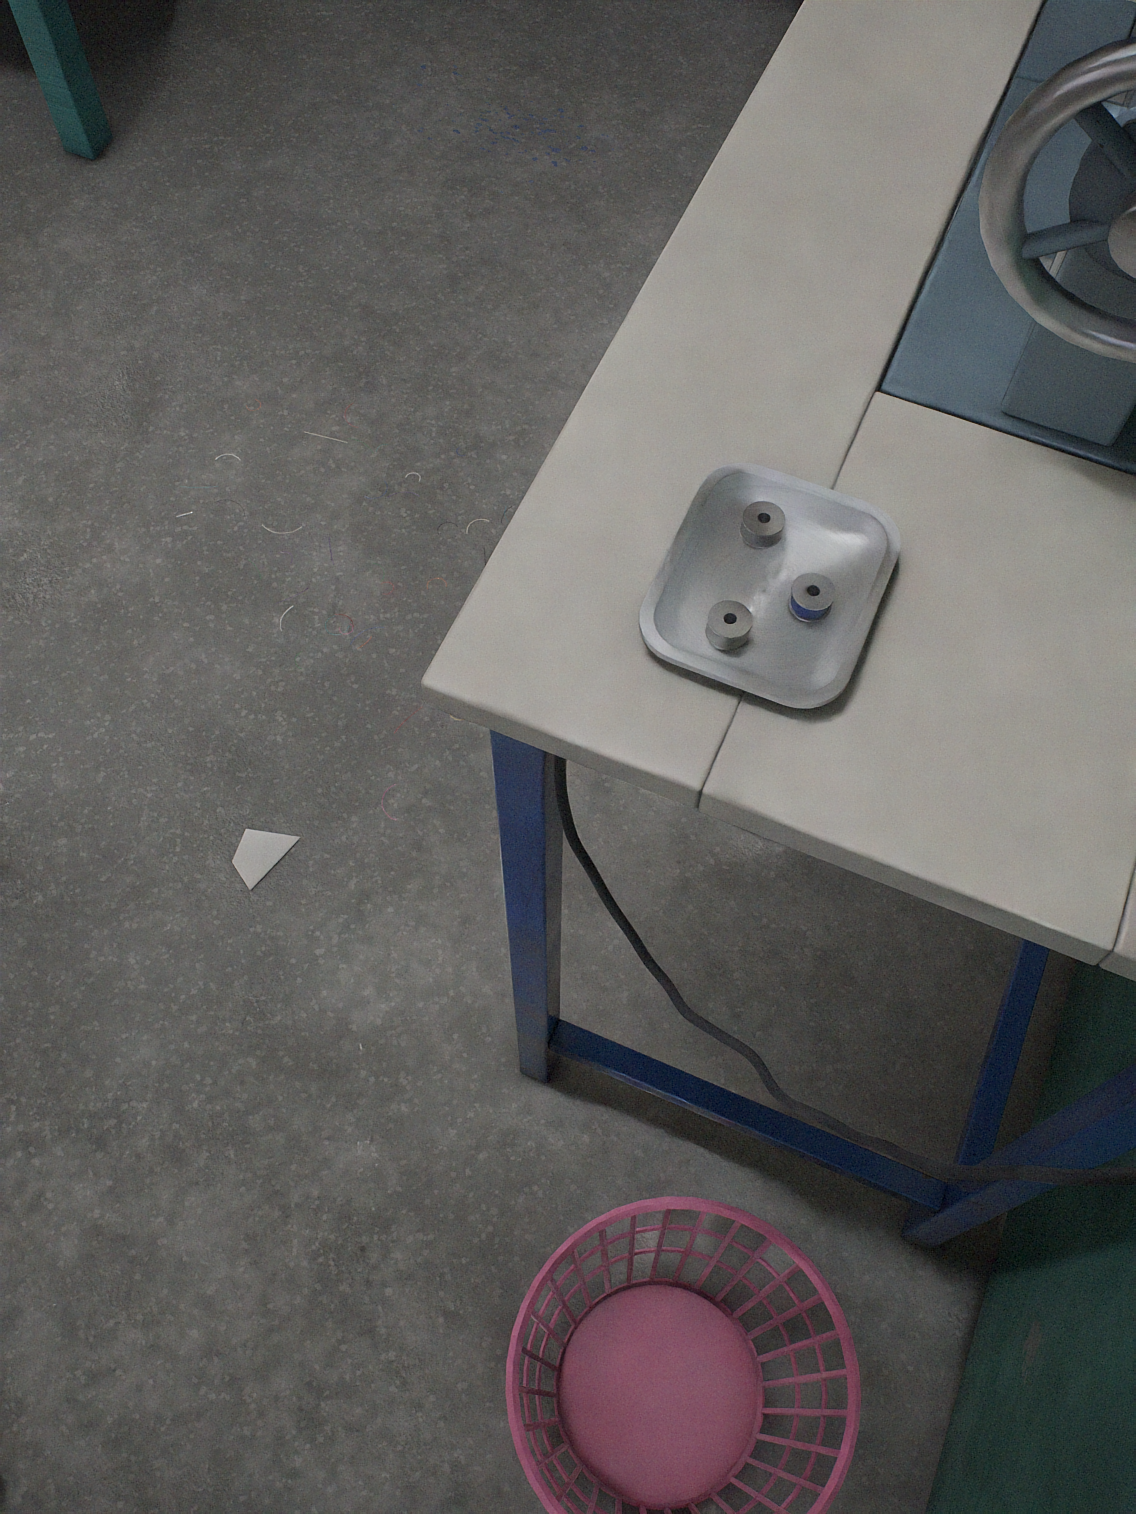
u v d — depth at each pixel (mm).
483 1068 1294
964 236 747
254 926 1355
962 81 810
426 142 1880
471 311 1737
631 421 686
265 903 1366
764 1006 1326
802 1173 1255
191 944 1346
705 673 605
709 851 1400
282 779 1430
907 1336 1192
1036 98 511
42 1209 1229
